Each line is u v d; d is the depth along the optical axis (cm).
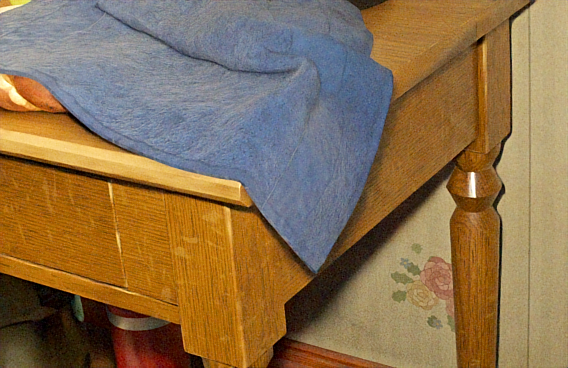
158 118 90.6
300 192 88.7
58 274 105.3
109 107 92.5
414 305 155.3
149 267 98.7
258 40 92.5
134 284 100.5
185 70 98.1
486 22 113.7
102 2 105.7
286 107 87.7
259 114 87.0
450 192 133.0
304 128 89.2
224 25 95.4
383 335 160.1
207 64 98.7
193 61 99.3
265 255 95.8
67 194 100.6
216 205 90.9
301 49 93.0
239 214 91.8
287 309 167.4
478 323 138.9
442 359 156.5
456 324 141.1
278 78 93.5
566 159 135.4
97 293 103.5
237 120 87.4
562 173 136.4
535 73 133.2
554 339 146.0
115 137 89.9
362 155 94.8
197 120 89.4
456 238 135.3
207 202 91.2
